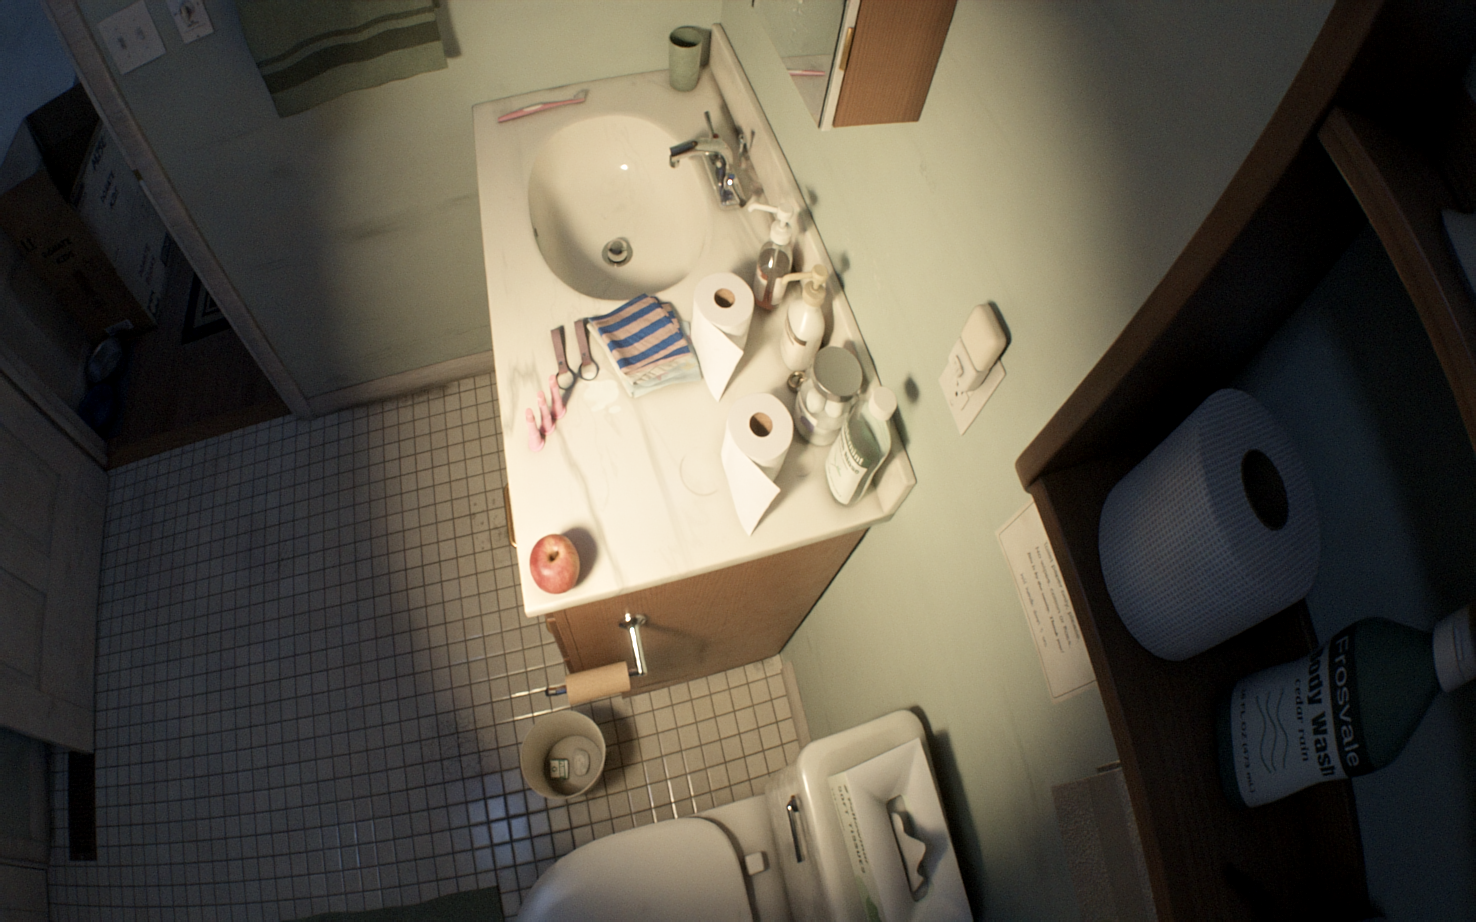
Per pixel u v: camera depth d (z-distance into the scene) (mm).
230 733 1577
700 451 961
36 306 1734
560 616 971
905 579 924
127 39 896
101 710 1576
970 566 742
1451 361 104
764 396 899
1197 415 283
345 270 1550
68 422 1703
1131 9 351
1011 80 509
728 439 892
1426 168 137
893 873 723
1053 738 604
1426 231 115
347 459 1906
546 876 1098
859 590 1106
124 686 1610
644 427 977
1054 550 371
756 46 1102
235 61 1033
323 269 1524
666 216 1306
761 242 1122
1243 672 320
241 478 1882
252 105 1120
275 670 1652
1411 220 115
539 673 1665
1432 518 185
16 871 1225
